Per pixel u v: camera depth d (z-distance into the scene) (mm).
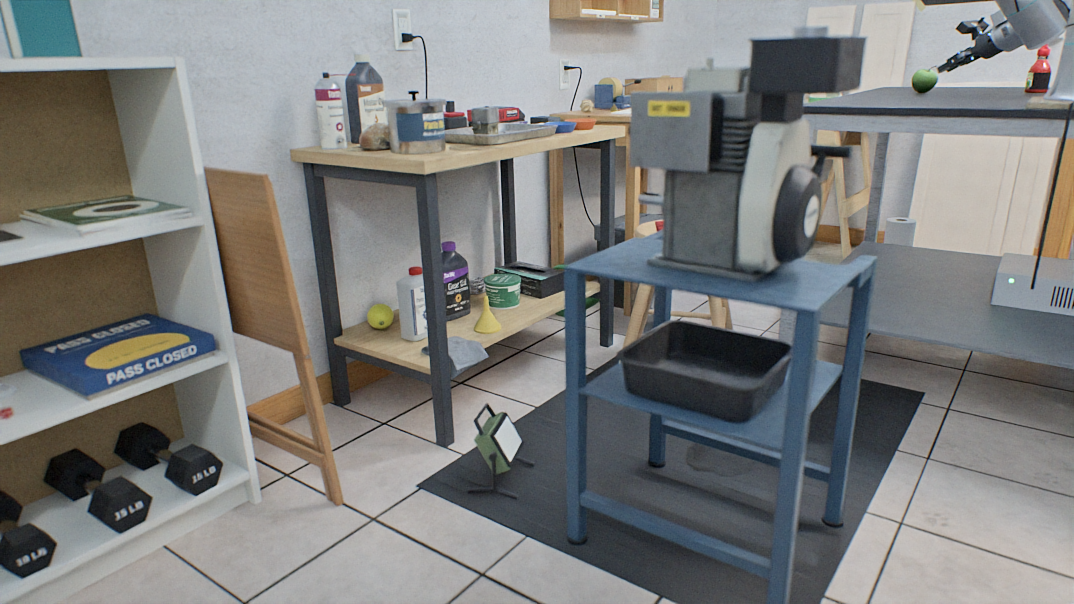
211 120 1710
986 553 1433
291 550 1493
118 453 1624
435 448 1873
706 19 3747
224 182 1385
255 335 1534
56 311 1499
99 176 1520
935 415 1979
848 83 1063
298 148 1886
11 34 1205
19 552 1281
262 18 1769
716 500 1619
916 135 3431
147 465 1637
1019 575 1371
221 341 1529
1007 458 1763
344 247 2098
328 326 2035
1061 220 3173
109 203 1467
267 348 1947
